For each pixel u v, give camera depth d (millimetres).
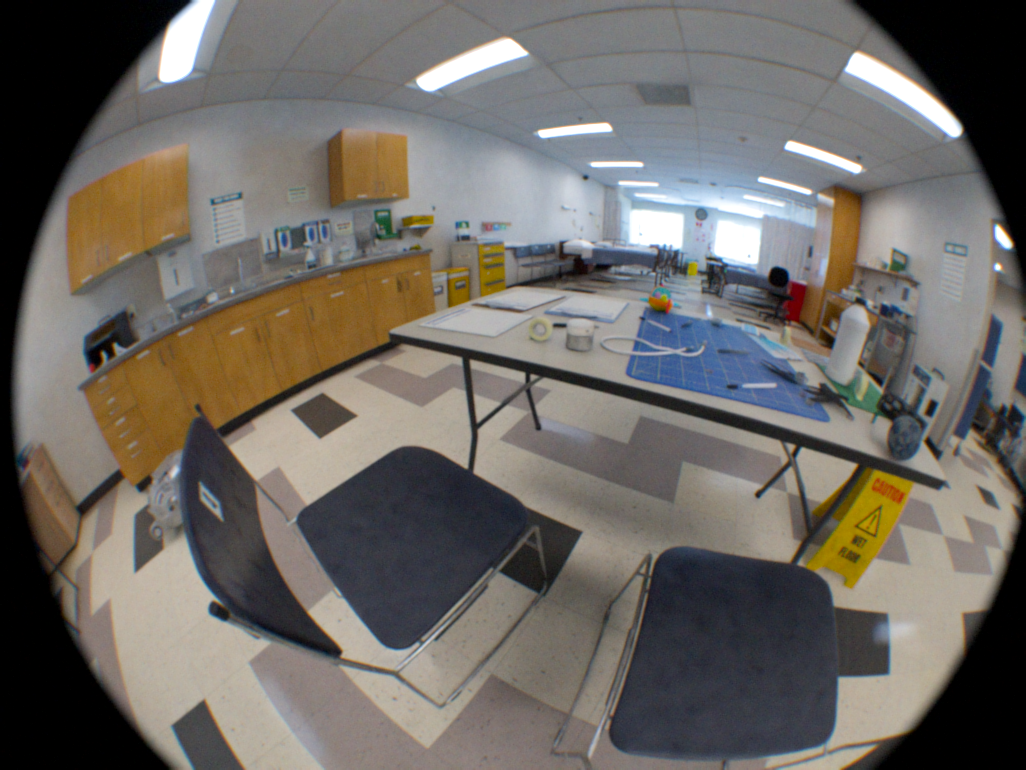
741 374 551
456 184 3385
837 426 372
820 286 3226
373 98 1835
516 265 5114
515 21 983
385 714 463
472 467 1124
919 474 217
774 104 1262
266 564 303
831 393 433
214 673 338
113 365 608
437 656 652
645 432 1588
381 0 544
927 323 1071
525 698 552
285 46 594
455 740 428
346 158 1842
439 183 3155
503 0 746
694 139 2884
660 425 1639
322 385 2144
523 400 1905
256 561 276
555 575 909
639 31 953
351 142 1800
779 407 434
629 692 295
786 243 4652
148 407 903
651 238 10880
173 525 734
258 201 1552
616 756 372
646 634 379
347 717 423
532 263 5252
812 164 2076
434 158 2932
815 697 163
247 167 1316
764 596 384
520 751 410
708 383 515
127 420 749
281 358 1794
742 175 3862
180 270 1123
